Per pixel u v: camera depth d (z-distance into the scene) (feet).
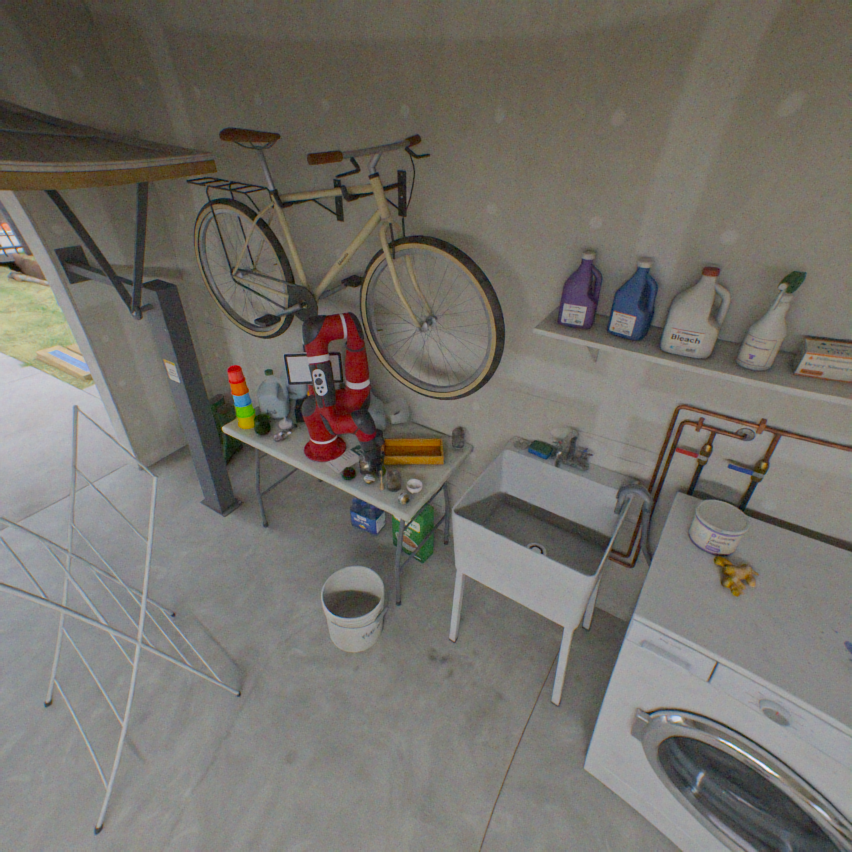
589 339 5.879
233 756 7.084
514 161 6.195
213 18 7.703
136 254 7.270
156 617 8.765
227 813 6.652
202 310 11.376
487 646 8.292
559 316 6.156
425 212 7.169
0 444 12.729
